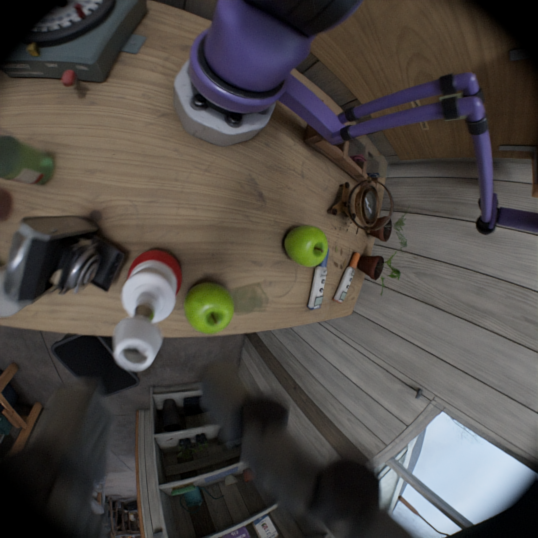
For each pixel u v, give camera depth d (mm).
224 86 107
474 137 73
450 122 176
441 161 319
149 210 191
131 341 71
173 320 253
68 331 154
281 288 353
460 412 212
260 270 314
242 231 274
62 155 99
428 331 362
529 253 137
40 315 122
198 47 77
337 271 439
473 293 264
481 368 206
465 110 59
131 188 169
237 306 310
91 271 126
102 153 131
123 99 115
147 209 189
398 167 456
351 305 546
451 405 241
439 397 279
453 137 206
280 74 99
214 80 100
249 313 330
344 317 648
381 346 490
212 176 222
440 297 346
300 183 302
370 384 490
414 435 310
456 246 311
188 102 133
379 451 364
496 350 185
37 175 77
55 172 101
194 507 470
